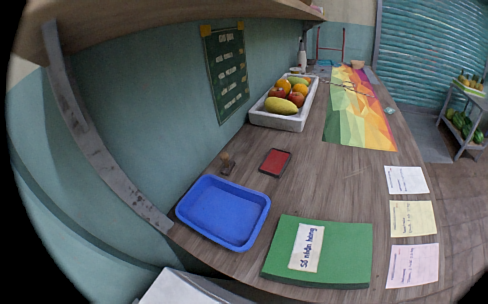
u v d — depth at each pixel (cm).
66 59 7.7
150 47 23.9
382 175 37.9
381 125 58.4
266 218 31.2
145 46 22.8
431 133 153.1
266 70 79.1
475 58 107.2
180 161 35.3
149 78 25.2
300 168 44.1
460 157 109.2
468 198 62.4
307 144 52.8
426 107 183.7
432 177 103.8
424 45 148.5
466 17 91.1
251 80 66.1
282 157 47.0
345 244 22.8
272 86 83.3
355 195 34.1
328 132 57.4
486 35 77.6
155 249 23.5
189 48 33.6
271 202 35.0
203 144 43.5
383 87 93.4
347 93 85.9
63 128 9.4
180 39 30.5
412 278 10.9
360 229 25.0
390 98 79.3
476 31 88.6
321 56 221.6
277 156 47.4
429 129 159.5
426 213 23.2
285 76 97.4
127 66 20.2
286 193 37.1
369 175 38.8
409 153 42.9
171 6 10.4
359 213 29.5
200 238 25.6
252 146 53.0
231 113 55.0
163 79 28.5
